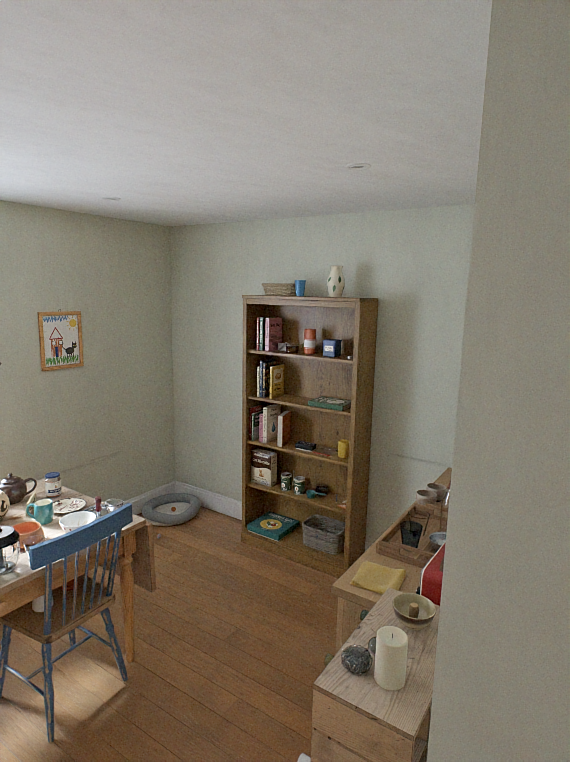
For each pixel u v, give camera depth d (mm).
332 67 1077
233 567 3267
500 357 656
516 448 660
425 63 1049
